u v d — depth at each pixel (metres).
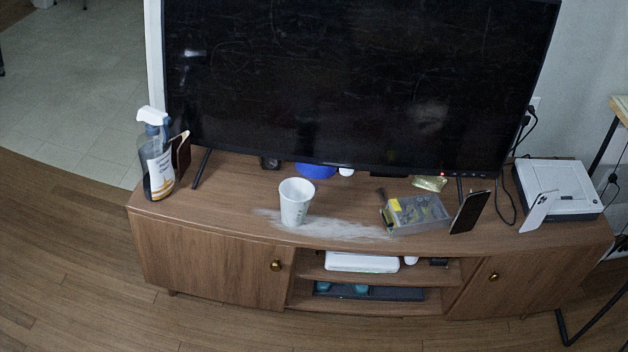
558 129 1.221
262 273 0.973
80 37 2.829
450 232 0.922
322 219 0.981
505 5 0.885
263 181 1.098
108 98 2.222
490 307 0.954
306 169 1.120
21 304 0.986
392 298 1.058
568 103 1.186
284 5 0.953
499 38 0.912
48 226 1.348
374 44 0.956
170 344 0.999
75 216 1.431
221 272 0.995
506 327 1.049
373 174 1.137
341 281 0.984
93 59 2.581
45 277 1.125
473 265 0.925
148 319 1.075
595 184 1.283
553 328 0.995
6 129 1.816
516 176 1.088
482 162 1.029
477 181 1.115
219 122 1.083
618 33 1.085
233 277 0.997
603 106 1.172
